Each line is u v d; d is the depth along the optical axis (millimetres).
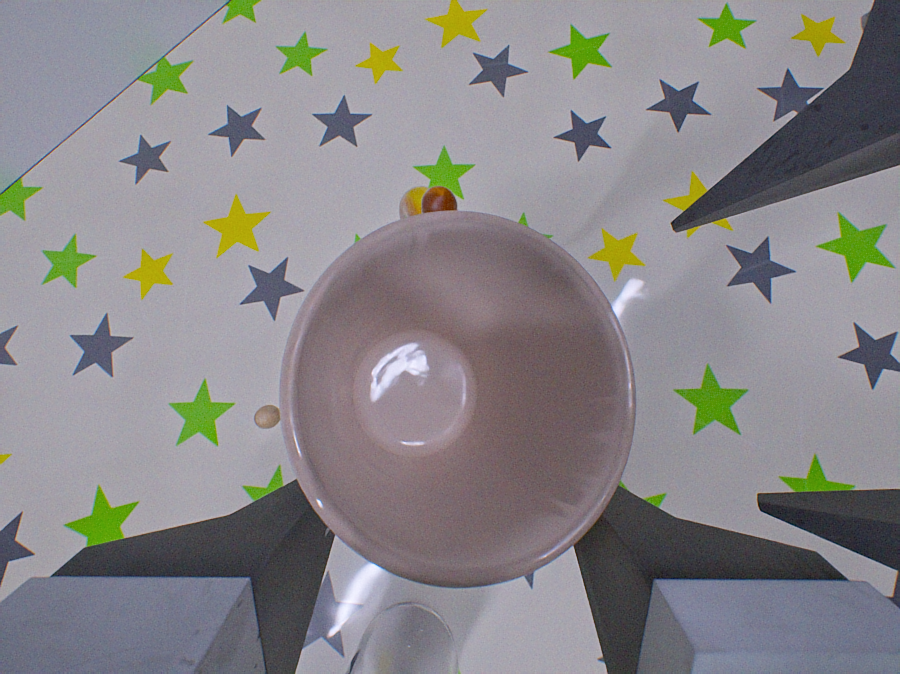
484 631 255
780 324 283
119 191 331
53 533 280
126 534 277
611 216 306
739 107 318
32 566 276
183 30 353
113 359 303
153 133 341
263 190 325
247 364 297
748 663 52
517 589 258
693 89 324
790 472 264
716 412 274
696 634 53
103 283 316
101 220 327
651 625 62
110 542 71
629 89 327
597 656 249
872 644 52
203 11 355
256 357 298
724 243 297
